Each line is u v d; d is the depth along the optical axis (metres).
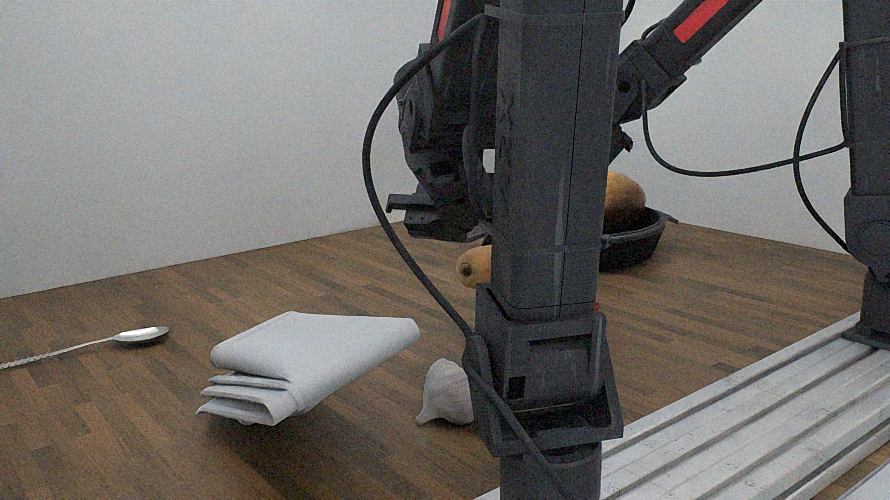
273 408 0.538
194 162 1.246
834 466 0.592
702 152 1.385
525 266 0.419
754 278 1.106
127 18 1.142
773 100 1.262
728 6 0.753
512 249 0.417
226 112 1.263
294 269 1.214
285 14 1.294
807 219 1.253
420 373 0.820
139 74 1.168
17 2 1.050
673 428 0.607
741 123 1.315
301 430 0.705
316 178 1.389
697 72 1.363
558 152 0.397
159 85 1.189
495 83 0.553
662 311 0.984
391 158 1.480
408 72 0.450
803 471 0.558
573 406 0.484
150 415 0.741
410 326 0.602
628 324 0.943
